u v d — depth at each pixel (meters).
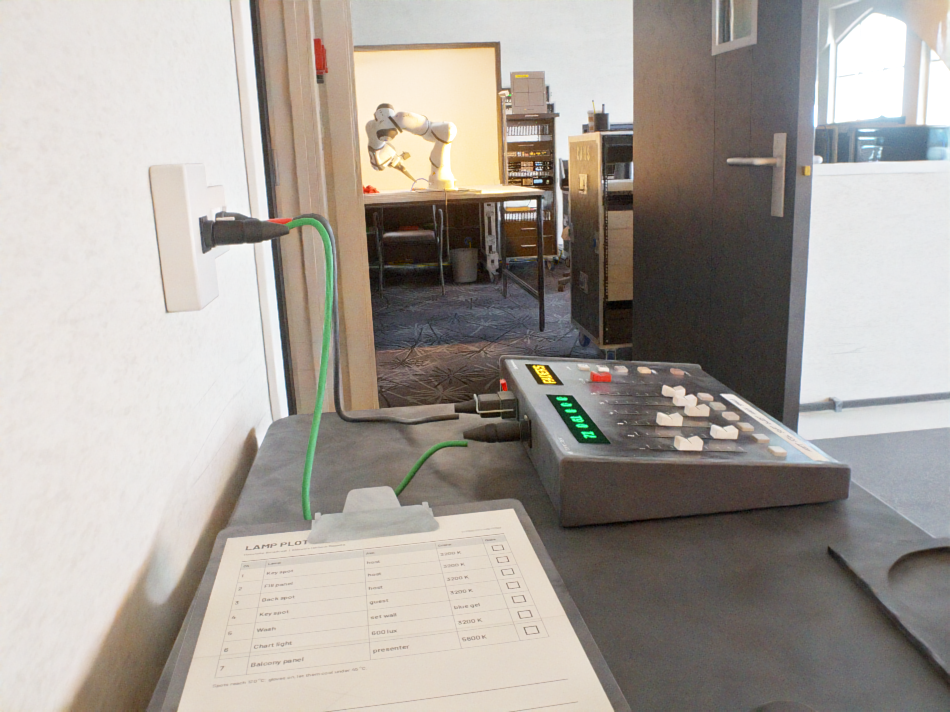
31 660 0.369
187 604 0.643
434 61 5.534
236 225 0.659
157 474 0.591
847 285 2.725
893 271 2.731
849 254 2.698
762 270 1.809
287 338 2.198
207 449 0.751
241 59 1.018
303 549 0.540
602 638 0.517
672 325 2.337
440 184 4.472
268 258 1.113
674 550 0.627
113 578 0.485
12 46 0.390
